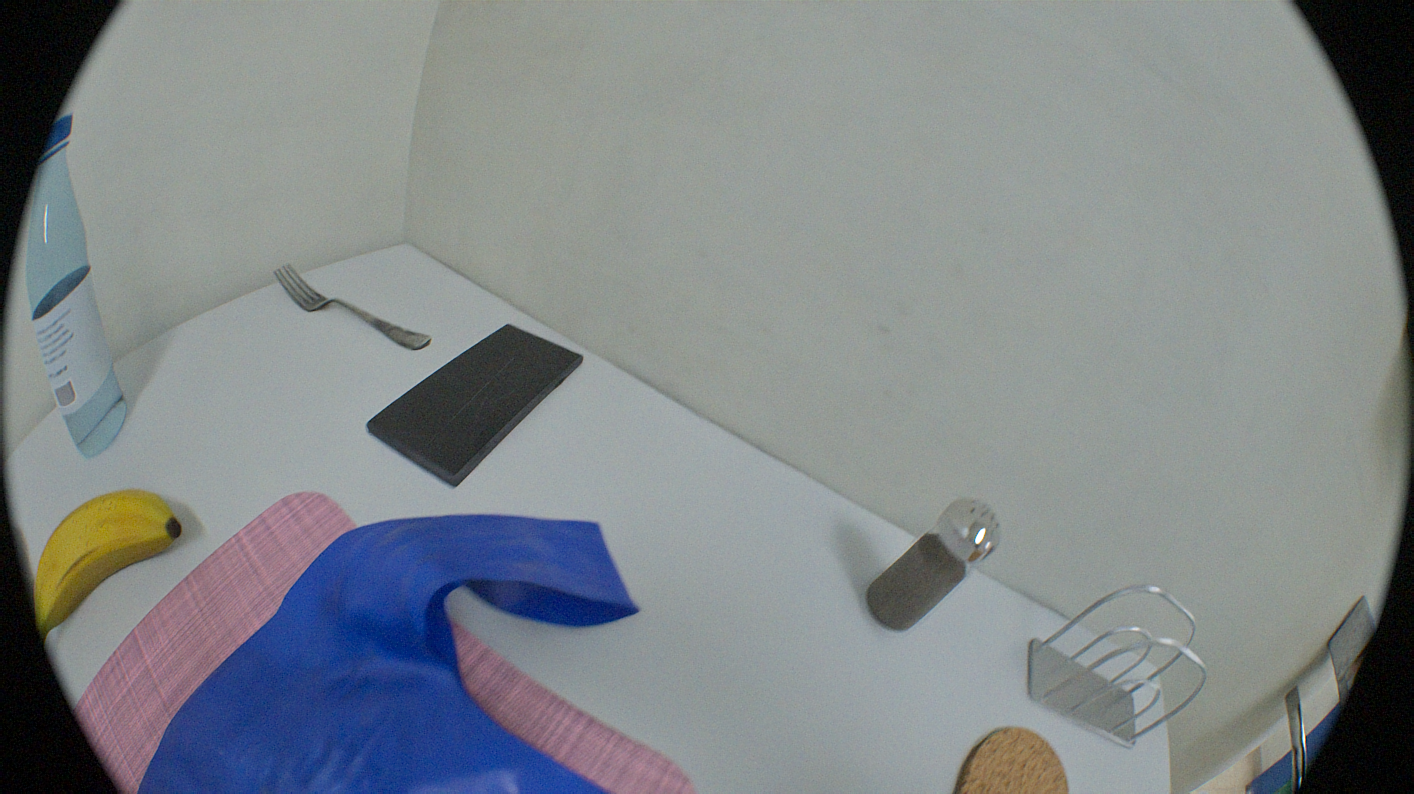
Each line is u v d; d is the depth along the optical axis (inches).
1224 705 6.15
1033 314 7.82
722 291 10.97
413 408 8.66
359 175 12.51
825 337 10.29
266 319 9.13
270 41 5.53
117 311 4.21
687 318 11.72
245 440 6.16
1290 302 3.40
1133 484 7.69
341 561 4.95
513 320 13.51
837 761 5.65
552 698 5.43
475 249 14.31
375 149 12.50
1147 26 3.37
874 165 8.16
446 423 8.71
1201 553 6.77
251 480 5.65
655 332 12.35
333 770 2.68
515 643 5.99
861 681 7.13
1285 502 4.38
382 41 9.60
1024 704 6.99
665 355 12.52
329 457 7.08
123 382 4.31
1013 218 7.26
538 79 10.43
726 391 12.13
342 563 4.93
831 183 8.73
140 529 2.55
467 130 12.30
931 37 6.30
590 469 9.65
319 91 8.70
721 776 5.14
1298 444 3.87
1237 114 2.77
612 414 11.41
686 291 11.40
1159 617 8.01
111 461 3.01
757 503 10.43
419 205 14.91
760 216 9.75
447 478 7.72
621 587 7.14
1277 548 4.64
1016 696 7.18
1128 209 5.78
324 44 7.58
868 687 7.04
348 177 12.08
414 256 15.05
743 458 11.64
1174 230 5.27
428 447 8.02
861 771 5.52
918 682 7.29
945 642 8.29
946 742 6.13
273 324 9.12
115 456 3.19
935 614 8.94
